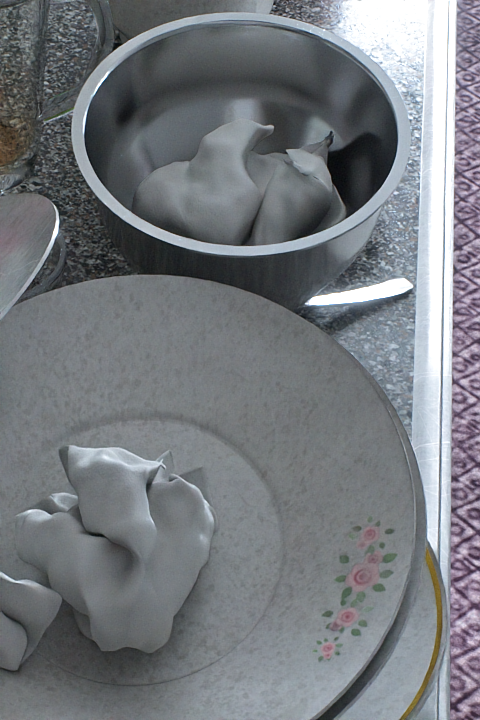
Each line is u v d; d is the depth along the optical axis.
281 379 0.736
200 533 0.670
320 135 0.891
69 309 0.758
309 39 0.882
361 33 1.056
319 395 0.728
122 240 0.819
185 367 0.747
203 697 0.654
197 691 0.658
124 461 0.690
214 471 0.725
